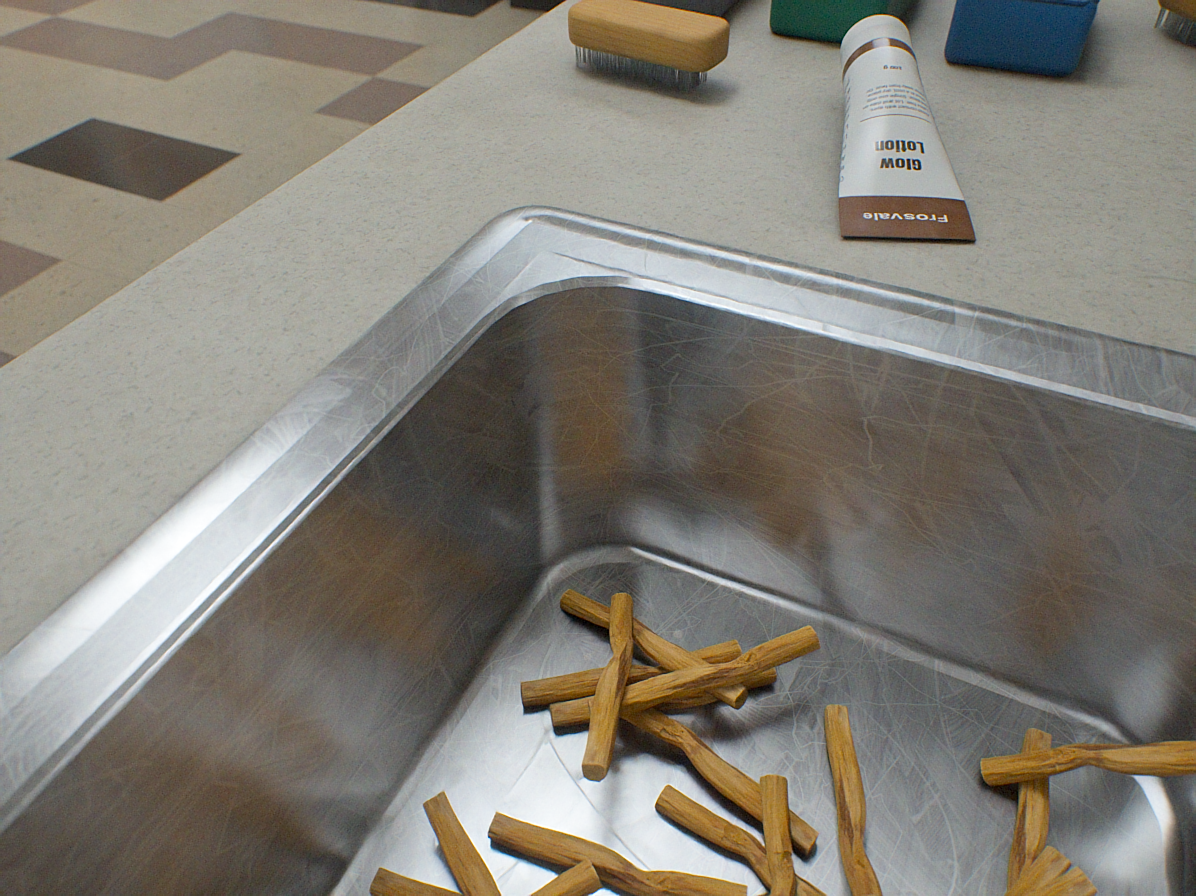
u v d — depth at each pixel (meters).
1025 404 0.306
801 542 0.392
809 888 0.318
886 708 0.379
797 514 0.383
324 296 0.351
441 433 0.323
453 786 0.358
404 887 0.322
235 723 0.261
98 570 0.248
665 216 0.390
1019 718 0.374
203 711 0.248
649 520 0.429
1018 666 0.377
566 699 0.382
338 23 3.233
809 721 0.375
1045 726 0.371
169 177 2.375
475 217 0.394
